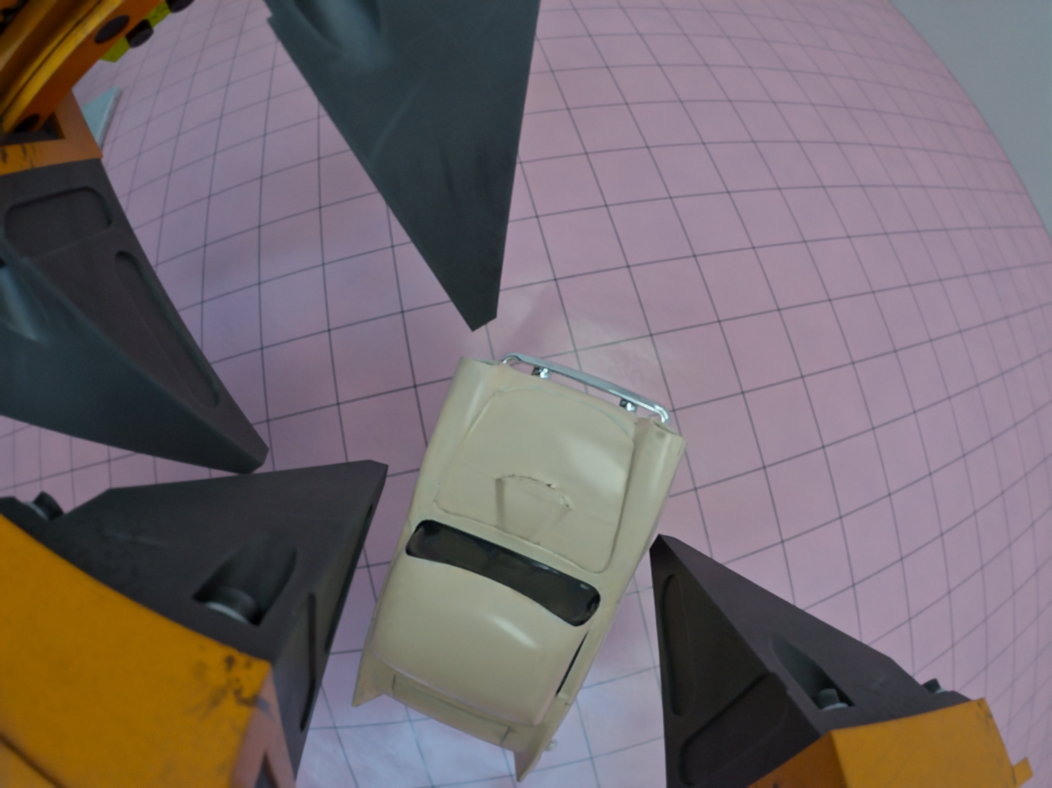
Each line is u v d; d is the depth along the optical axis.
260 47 0.253
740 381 0.206
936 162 0.251
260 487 0.069
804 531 0.191
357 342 0.204
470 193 0.060
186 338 0.070
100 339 0.050
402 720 0.168
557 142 0.232
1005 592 0.182
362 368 0.202
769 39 0.268
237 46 0.254
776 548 0.189
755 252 0.221
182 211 0.219
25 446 0.184
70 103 0.051
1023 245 0.242
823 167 0.239
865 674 0.058
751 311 0.214
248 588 0.050
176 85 0.246
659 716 0.171
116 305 0.055
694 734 0.067
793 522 0.192
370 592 0.181
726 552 0.188
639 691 0.174
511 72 0.051
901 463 0.199
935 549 0.189
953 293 0.224
